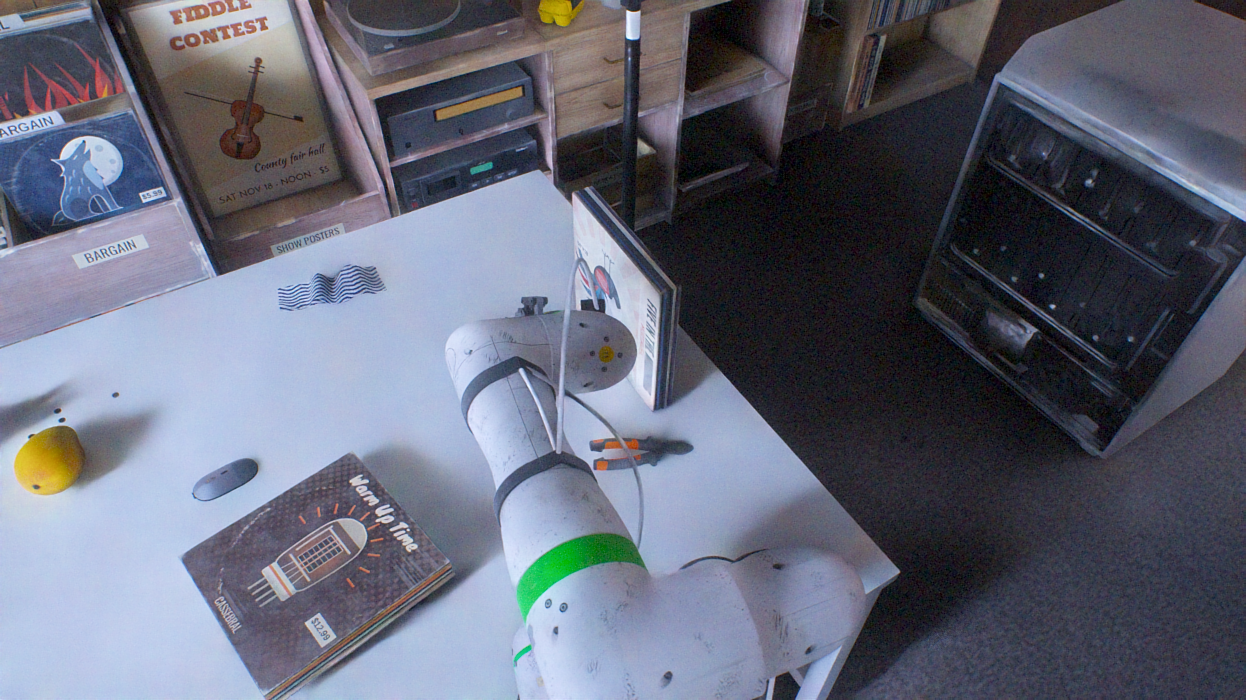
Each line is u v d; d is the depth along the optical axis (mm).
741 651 714
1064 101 2105
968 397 2633
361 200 2377
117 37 2254
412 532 1392
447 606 1372
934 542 2288
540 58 2451
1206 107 1970
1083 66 2097
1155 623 2145
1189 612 2167
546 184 2130
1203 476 2450
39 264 1900
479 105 2408
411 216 2035
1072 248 2257
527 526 805
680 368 1726
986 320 2594
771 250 3082
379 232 1993
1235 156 1870
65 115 2014
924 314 2850
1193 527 2335
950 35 3881
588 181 2870
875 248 3100
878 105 3635
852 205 3269
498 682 1291
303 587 1326
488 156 2541
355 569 1345
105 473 1529
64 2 2142
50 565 1406
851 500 2372
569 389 1058
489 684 1289
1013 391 2653
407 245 1964
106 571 1401
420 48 2211
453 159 2526
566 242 1982
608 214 1557
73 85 2125
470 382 968
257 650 1253
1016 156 2300
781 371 2690
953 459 2473
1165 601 2186
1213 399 2647
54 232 2030
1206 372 2457
